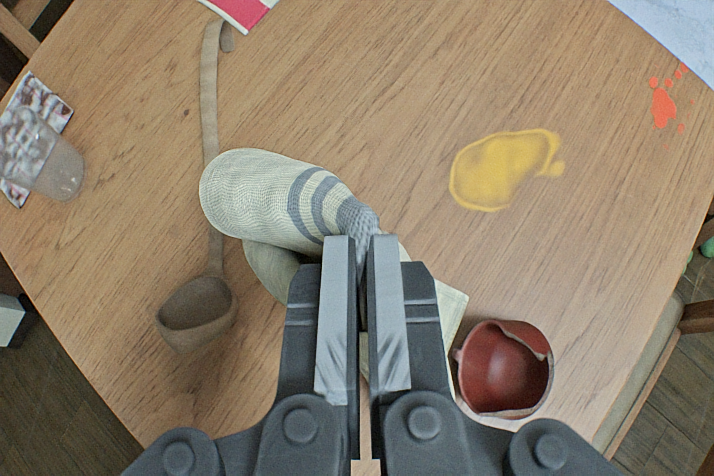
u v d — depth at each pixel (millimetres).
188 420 441
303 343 88
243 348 452
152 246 479
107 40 539
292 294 96
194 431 69
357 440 85
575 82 483
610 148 466
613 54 488
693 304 672
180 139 500
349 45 508
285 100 500
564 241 451
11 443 1133
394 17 512
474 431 74
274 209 128
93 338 463
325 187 119
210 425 439
